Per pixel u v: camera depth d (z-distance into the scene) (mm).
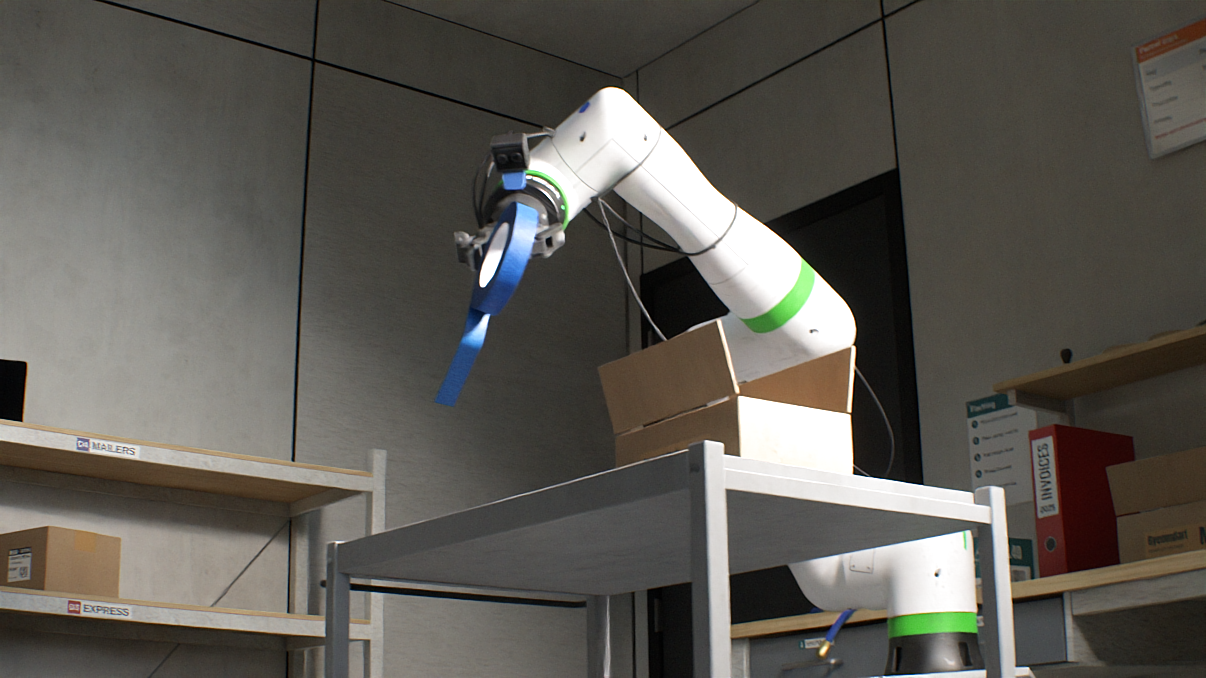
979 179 3769
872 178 4065
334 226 4247
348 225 4277
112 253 3793
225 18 4173
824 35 4326
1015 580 2750
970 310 3726
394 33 4543
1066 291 3494
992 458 3589
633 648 4574
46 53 3793
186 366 3855
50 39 3809
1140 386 3282
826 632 2923
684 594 4420
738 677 3100
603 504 1465
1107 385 3243
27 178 3685
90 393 3667
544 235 1736
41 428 3104
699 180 1985
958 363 3730
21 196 3664
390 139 4441
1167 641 2655
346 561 1868
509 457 4440
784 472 1449
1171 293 3253
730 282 2036
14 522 3460
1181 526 2723
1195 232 3224
